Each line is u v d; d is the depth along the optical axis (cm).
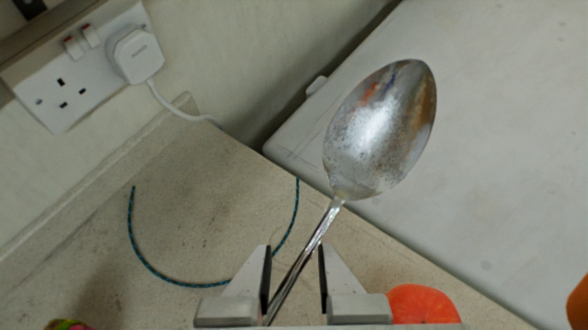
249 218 52.3
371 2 93.5
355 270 47.6
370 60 73.3
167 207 54.1
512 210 55.7
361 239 49.7
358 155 18.5
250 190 54.6
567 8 77.1
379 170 18.2
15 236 48.1
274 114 83.1
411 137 17.9
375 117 18.5
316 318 45.0
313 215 51.9
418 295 38.4
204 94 62.7
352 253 48.8
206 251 50.3
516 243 53.1
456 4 80.0
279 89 79.9
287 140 64.9
